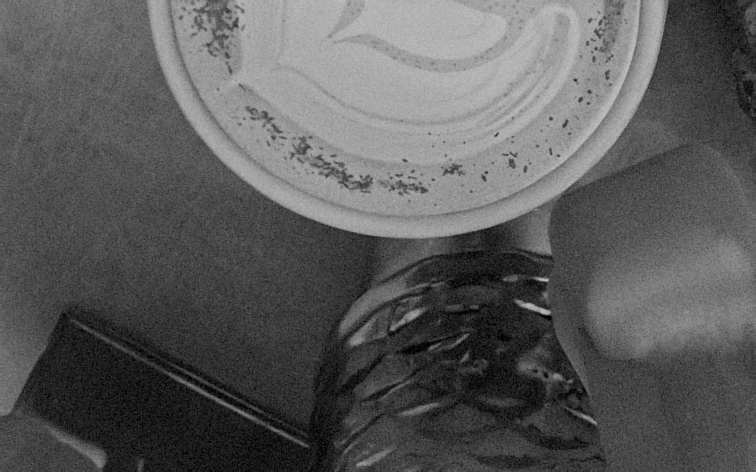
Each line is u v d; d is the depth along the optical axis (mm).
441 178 206
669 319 91
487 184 207
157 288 288
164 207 279
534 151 206
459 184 207
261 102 197
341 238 287
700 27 272
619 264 91
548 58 198
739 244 91
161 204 278
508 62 198
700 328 91
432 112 201
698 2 269
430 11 193
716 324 92
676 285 90
